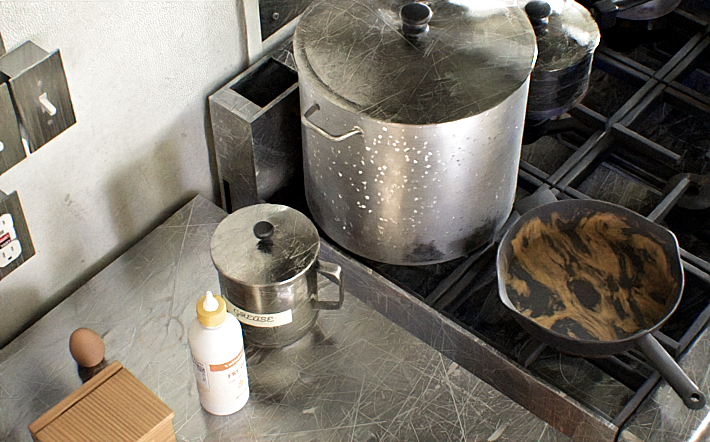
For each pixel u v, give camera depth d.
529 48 1.581
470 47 1.557
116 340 1.623
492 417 1.543
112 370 1.488
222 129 1.728
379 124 1.505
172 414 1.449
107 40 1.516
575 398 1.571
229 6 1.674
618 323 1.622
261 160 1.735
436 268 2.005
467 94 1.516
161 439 1.476
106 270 1.703
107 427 1.435
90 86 1.532
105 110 1.577
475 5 1.621
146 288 1.681
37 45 1.406
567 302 1.645
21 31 1.397
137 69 1.587
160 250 1.727
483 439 1.522
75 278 1.699
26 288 1.626
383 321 1.643
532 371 1.599
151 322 1.643
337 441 1.520
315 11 1.631
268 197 1.799
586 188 2.123
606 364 1.714
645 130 2.219
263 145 1.720
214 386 1.496
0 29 1.370
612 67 2.004
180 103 1.693
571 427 1.583
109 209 1.684
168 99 1.668
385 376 1.584
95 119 1.570
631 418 1.534
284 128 1.741
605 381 1.857
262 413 1.547
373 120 1.504
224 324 1.444
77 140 1.563
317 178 1.665
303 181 1.827
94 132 1.581
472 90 1.520
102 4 1.478
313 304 1.605
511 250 1.689
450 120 1.493
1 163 1.408
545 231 1.724
